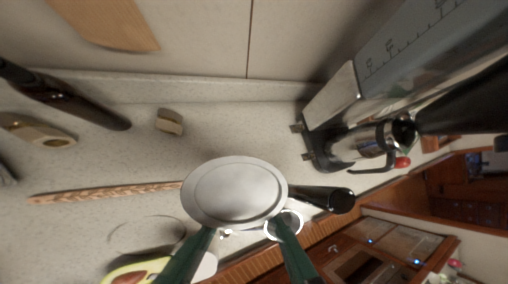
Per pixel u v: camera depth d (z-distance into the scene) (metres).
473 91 0.134
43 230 0.189
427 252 1.019
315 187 0.178
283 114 0.339
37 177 0.184
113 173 0.215
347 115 0.273
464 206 2.413
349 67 0.187
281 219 0.140
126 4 0.098
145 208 0.235
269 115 0.323
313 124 0.305
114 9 0.098
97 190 0.200
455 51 0.128
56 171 0.191
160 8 0.127
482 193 2.152
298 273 0.072
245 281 1.206
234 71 0.221
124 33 0.113
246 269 1.203
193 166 0.262
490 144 0.729
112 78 0.171
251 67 0.222
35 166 0.183
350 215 1.784
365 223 1.630
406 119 0.239
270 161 0.332
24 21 0.114
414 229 1.305
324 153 0.362
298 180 0.371
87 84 0.169
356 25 0.196
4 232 0.175
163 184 0.236
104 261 0.217
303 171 0.377
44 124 0.173
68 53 0.143
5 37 0.120
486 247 0.948
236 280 1.170
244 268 1.194
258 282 1.154
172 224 0.253
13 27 0.115
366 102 0.224
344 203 0.146
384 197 2.118
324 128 0.335
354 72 0.188
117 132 0.214
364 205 1.813
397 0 0.176
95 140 0.205
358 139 0.258
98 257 0.214
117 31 0.110
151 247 0.242
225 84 0.230
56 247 0.195
